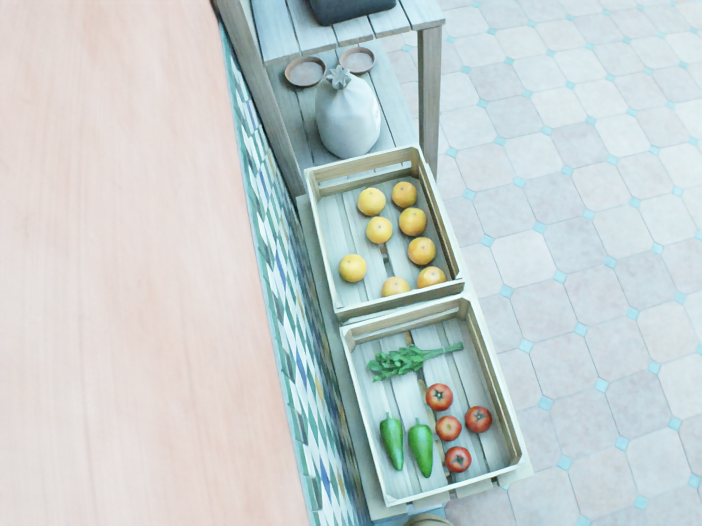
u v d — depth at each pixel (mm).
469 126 2102
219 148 766
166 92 539
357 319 1321
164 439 323
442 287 1233
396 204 1460
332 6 1173
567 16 2299
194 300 468
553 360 1706
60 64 297
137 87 443
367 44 2074
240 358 577
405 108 1923
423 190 1474
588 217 1889
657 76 2111
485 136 2075
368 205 1426
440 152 2068
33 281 225
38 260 233
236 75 1119
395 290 1321
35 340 215
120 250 334
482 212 1946
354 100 1683
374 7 1208
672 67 2124
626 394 1629
